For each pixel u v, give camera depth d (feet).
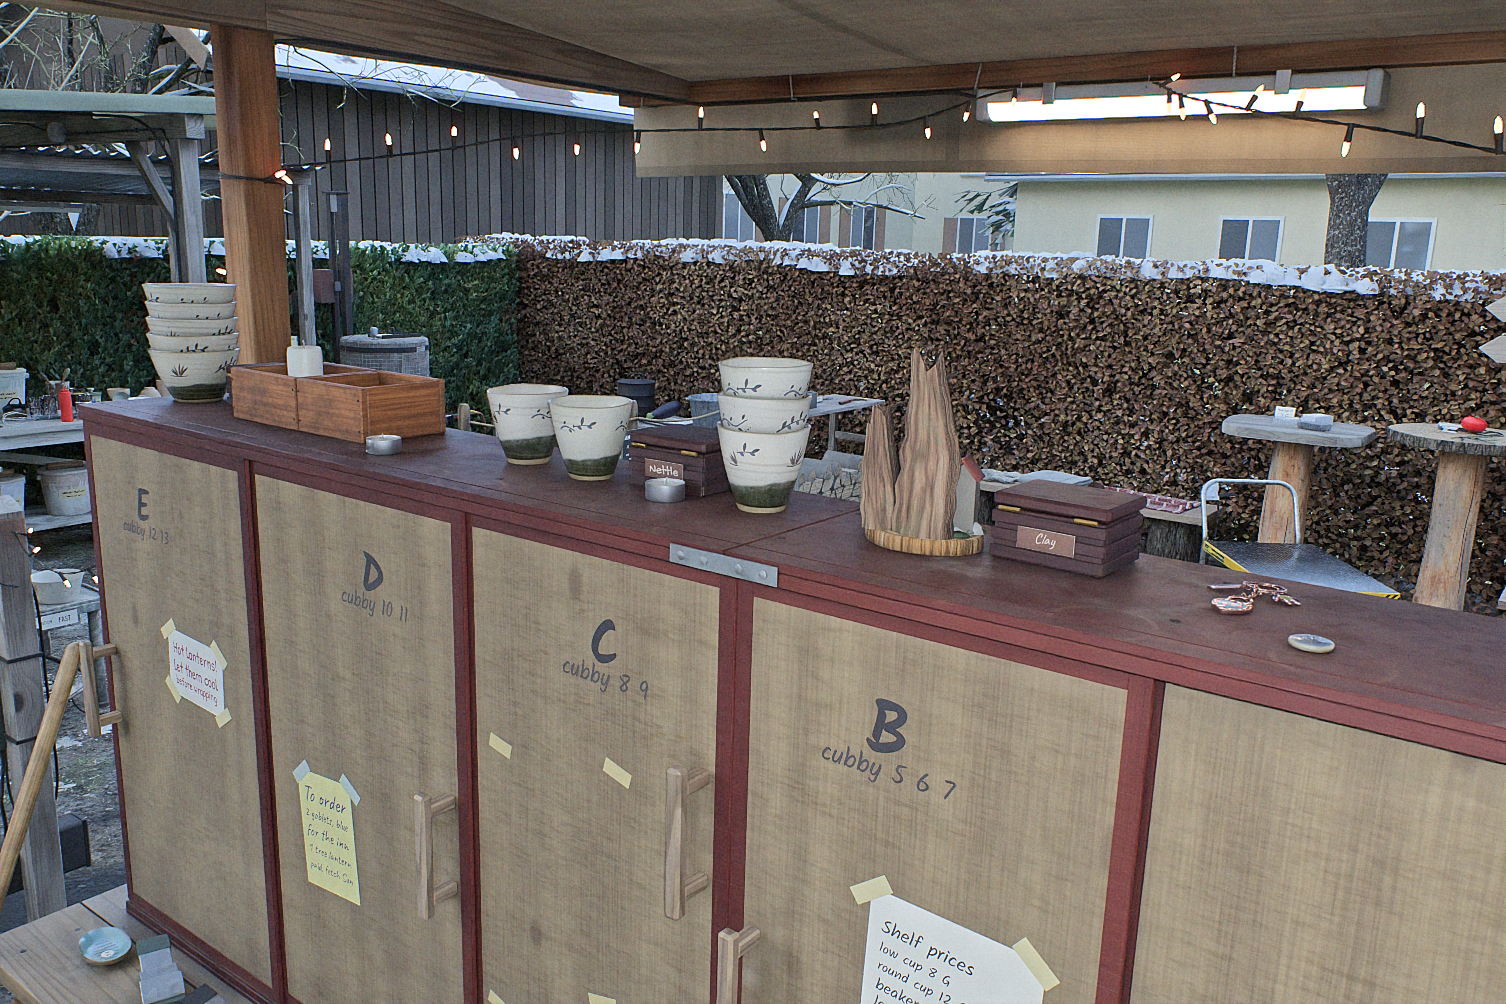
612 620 3.533
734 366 3.455
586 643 3.617
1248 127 6.229
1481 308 18.832
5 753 8.414
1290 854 2.466
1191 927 2.622
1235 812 2.522
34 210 21.587
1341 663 2.424
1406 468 19.914
